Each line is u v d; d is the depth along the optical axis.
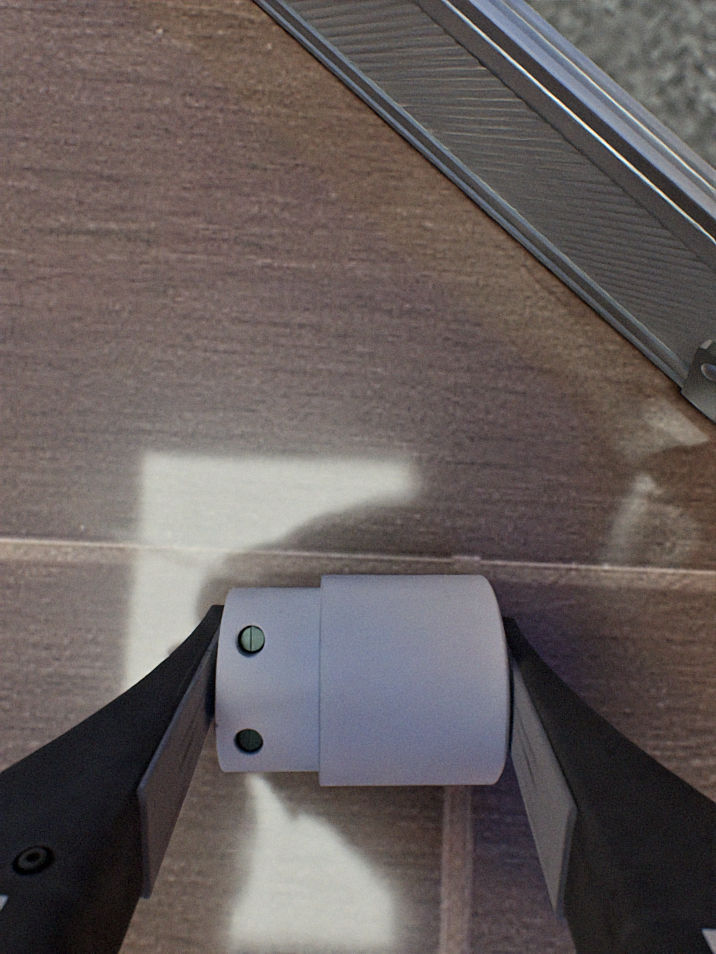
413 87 0.165
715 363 0.158
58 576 0.172
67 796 0.093
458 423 0.179
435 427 0.179
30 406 0.176
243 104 0.186
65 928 0.076
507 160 0.160
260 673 0.133
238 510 0.175
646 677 0.174
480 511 0.177
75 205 0.182
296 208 0.183
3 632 0.171
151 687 0.120
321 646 0.132
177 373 0.178
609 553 0.177
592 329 0.183
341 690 0.130
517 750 0.127
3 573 0.172
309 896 0.167
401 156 0.186
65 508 0.174
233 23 0.188
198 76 0.186
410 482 0.177
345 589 0.143
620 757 0.106
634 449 0.180
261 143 0.185
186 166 0.184
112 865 0.087
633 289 0.163
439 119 0.167
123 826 0.092
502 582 0.176
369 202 0.184
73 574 0.172
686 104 0.130
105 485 0.175
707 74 0.131
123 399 0.177
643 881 0.083
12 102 0.184
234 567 0.174
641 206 0.140
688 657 0.175
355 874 0.168
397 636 0.134
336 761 0.132
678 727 0.173
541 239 0.174
